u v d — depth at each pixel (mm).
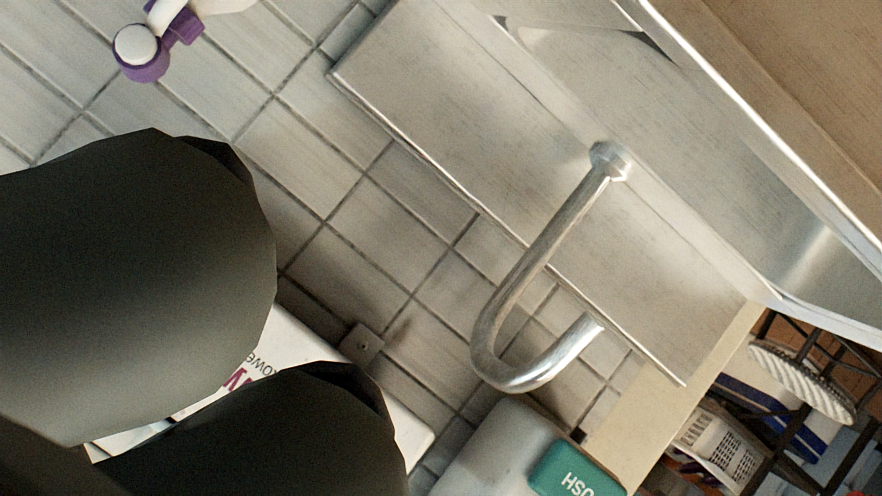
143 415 112
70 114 1049
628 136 1137
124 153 114
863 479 5949
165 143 116
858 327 1128
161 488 124
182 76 1085
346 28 1143
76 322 106
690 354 1286
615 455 1284
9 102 1030
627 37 903
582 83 1115
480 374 1087
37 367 106
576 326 1035
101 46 1057
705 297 1291
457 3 1115
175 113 1084
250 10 1107
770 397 5211
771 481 6068
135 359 108
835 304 1149
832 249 1190
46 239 107
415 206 1176
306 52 1129
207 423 129
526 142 1203
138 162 113
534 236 1210
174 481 125
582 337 1032
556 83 1120
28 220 108
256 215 117
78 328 106
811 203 937
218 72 1098
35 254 106
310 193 1135
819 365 5202
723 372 5509
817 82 928
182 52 1085
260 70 1113
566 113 1179
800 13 920
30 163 1038
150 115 1076
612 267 1246
